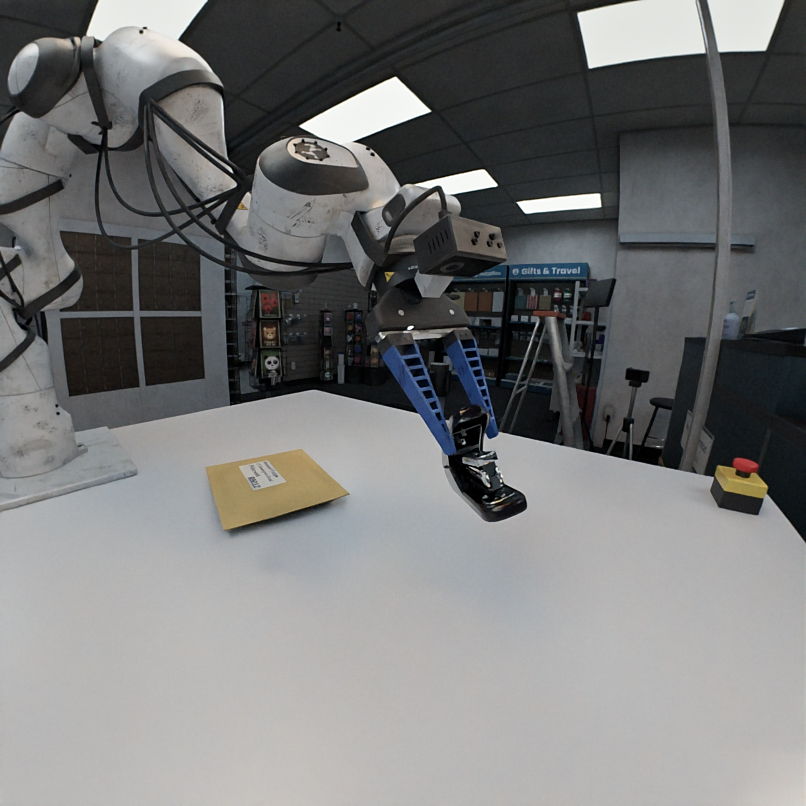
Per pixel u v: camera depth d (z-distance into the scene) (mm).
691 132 2026
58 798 87
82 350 2257
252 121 2584
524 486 529
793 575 257
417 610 283
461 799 131
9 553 267
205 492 468
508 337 5683
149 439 654
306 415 895
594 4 1197
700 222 2147
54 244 414
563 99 2095
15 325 389
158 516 394
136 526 366
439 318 315
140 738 143
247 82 2043
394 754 159
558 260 5180
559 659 224
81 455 515
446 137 2871
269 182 268
